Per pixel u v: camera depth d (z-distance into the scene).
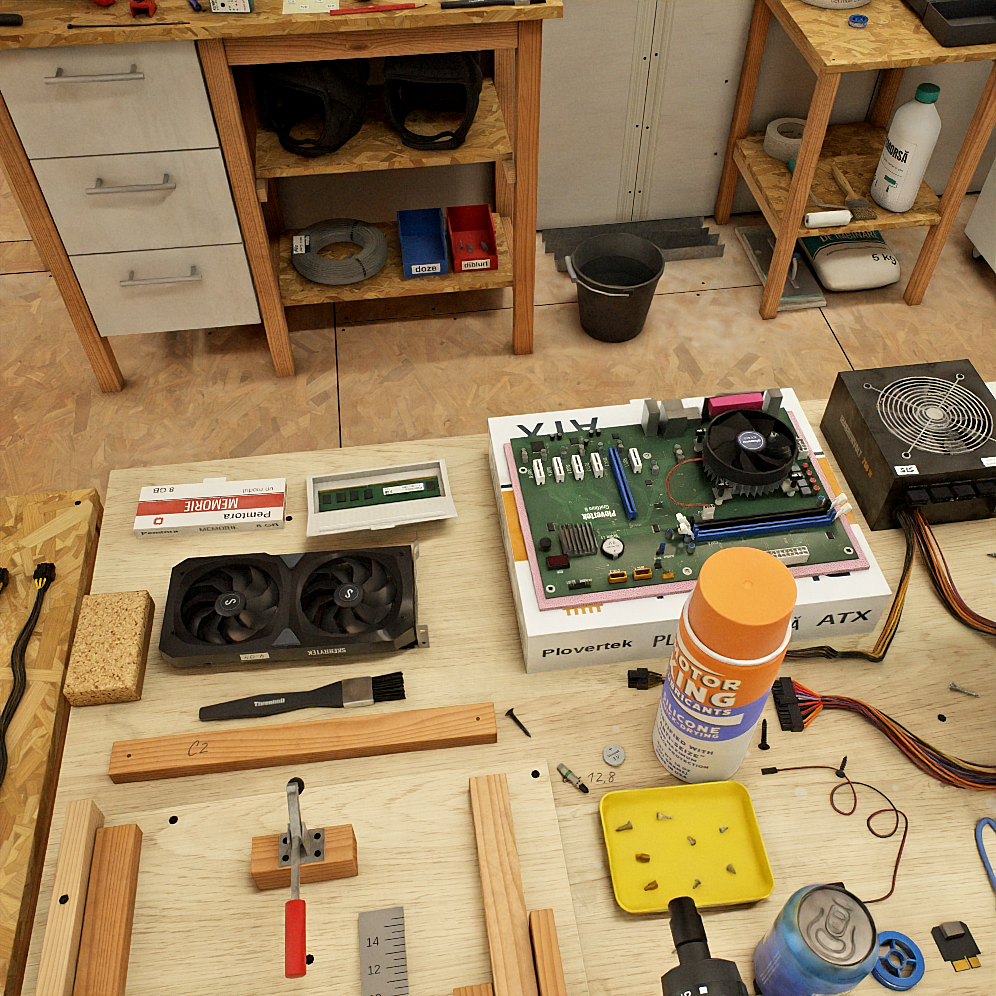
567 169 2.664
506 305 2.587
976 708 0.926
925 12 2.140
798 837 0.846
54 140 1.891
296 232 2.486
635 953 0.785
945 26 2.069
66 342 2.490
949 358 2.445
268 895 0.803
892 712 0.923
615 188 2.729
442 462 1.113
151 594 1.011
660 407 1.055
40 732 0.934
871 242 2.612
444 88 2.167
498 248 2.442
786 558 0.936
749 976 0.775
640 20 2.392
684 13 2.395
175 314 2.222
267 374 2.413
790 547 0.958
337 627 0.956
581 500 0.998
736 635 0.705
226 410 2.331
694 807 0.860
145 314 2.212
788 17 2.205
